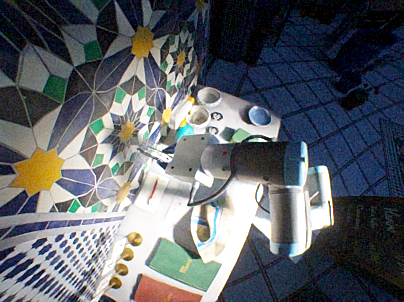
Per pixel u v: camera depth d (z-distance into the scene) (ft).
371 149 5.216
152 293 1.386
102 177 1.070
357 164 4.949
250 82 6.014
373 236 2.354
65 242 0.809
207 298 1.414
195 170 0.844
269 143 0.645
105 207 1.238
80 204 0.902
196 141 0.962
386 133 5.552
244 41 5.487
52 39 0.398
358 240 2.523
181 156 0.978
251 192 1.831
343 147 5.180
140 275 1.487
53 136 0.563
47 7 0.370
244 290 3.596
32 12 0.353
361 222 2.621
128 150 1.296
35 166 0.511
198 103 2.241
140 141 1.439
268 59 6.648
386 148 5.261
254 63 6.297
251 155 0.655
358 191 4.573
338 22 9.225
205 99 2.233
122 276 1.465
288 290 3.535
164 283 1.439
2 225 0.466
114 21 0.564
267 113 2.148
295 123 5.427
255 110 2.180
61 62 0.453
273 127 2.143
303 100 5.845
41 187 0.566
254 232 3.751
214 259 1.582
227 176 0.771
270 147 0.620
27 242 0.565
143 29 0.773
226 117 2.172
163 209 1.757
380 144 5.326
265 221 2.183
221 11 4.364
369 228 2.451
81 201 0.906
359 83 5.523
